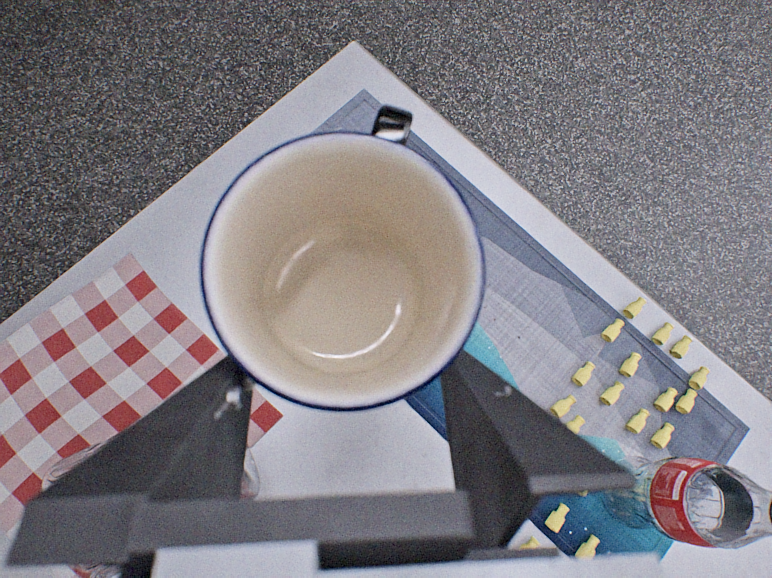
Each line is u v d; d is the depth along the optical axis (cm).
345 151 16.6
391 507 8.7
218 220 15.4
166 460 10.3
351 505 8.7
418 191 17.5
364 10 161.1
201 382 15.0
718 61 169.0
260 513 8.5
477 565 8.7
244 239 17.6
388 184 18.4
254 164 15.7
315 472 41.3
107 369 41.6
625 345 46.3
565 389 44.8
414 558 9.4
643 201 152.8
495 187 49.4
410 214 19.7
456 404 16.3
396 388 15.5
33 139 140.0
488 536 12.6
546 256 47.8
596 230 148.9
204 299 15.1
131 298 43.1
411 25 161.3
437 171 16.3
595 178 153.3
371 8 161.5
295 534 8.4
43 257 132.1
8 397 40.4
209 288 15.1
